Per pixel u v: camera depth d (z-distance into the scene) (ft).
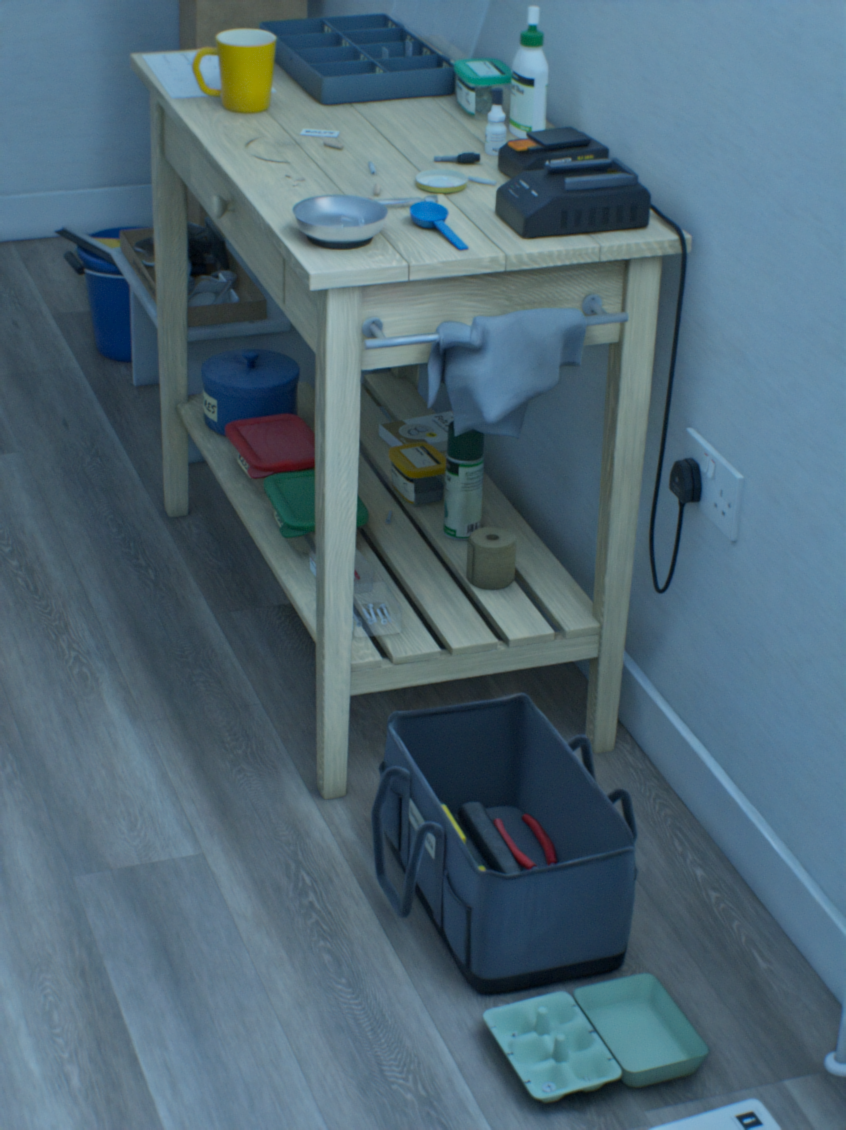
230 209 9.995
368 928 9.117
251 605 11.343
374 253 8.847
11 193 15.482
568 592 10.217
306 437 11.133
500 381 8.905
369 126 10.215
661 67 9.310
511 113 10.164
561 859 9.481
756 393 8.897
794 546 8.766
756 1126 8.181
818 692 8.739
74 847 9.527
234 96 10.277
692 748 9.784
